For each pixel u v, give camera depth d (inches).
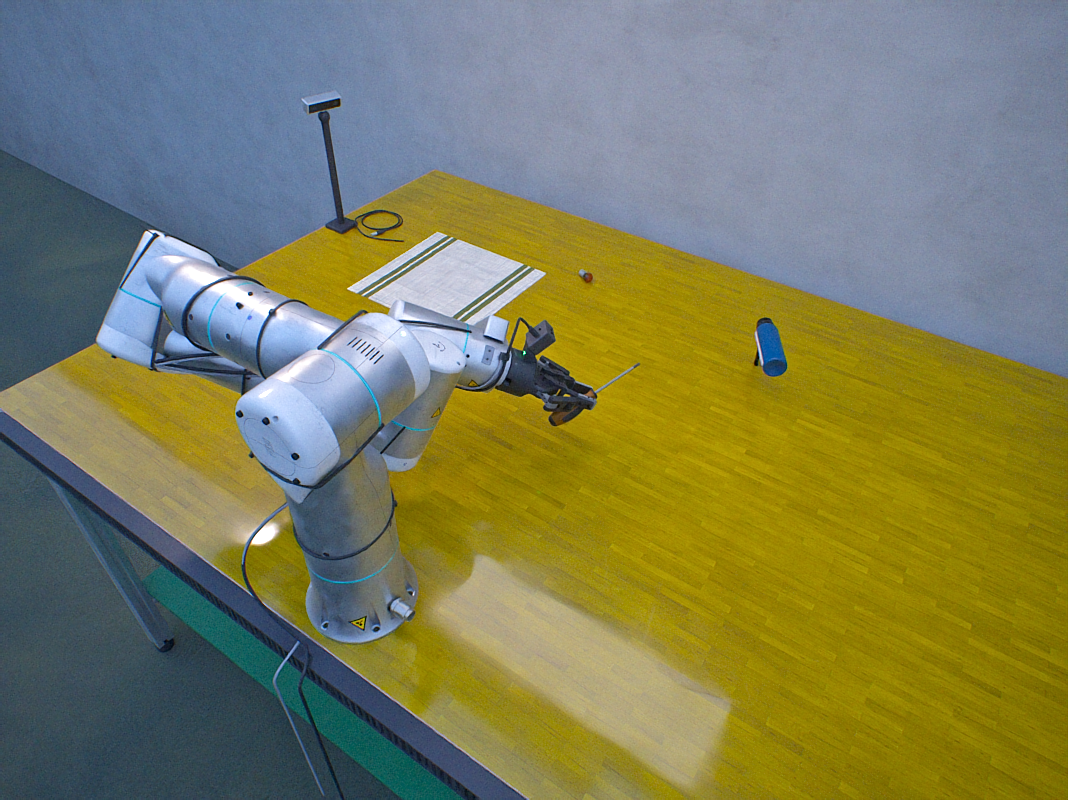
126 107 124.33
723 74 62.10
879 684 37.25
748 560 42.95
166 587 69.65
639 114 68.73
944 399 54.99
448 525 44.23
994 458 50.26
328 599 36.73
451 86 80.21
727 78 62.09
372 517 33.34
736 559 42.98
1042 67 49.30
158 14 104.66
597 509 45.59
